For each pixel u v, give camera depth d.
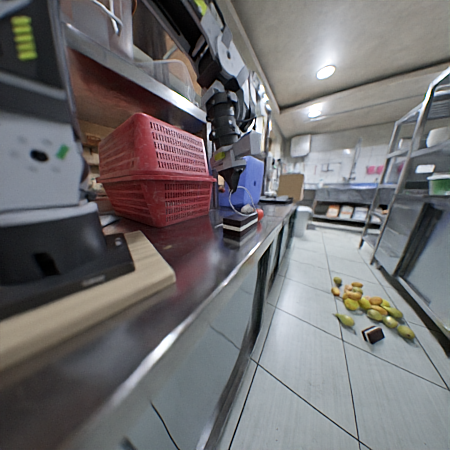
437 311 0.671
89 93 0.336
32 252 0.109
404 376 0.556
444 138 0.846
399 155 1.386
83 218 0.139
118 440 0.069
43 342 0.085
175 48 0.587
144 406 0.082
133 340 0.095
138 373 0.077
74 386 0.070
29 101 0.099
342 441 0.410
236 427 0.451
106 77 0.289
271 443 0.415
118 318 0.112
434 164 1.866
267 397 0.522
